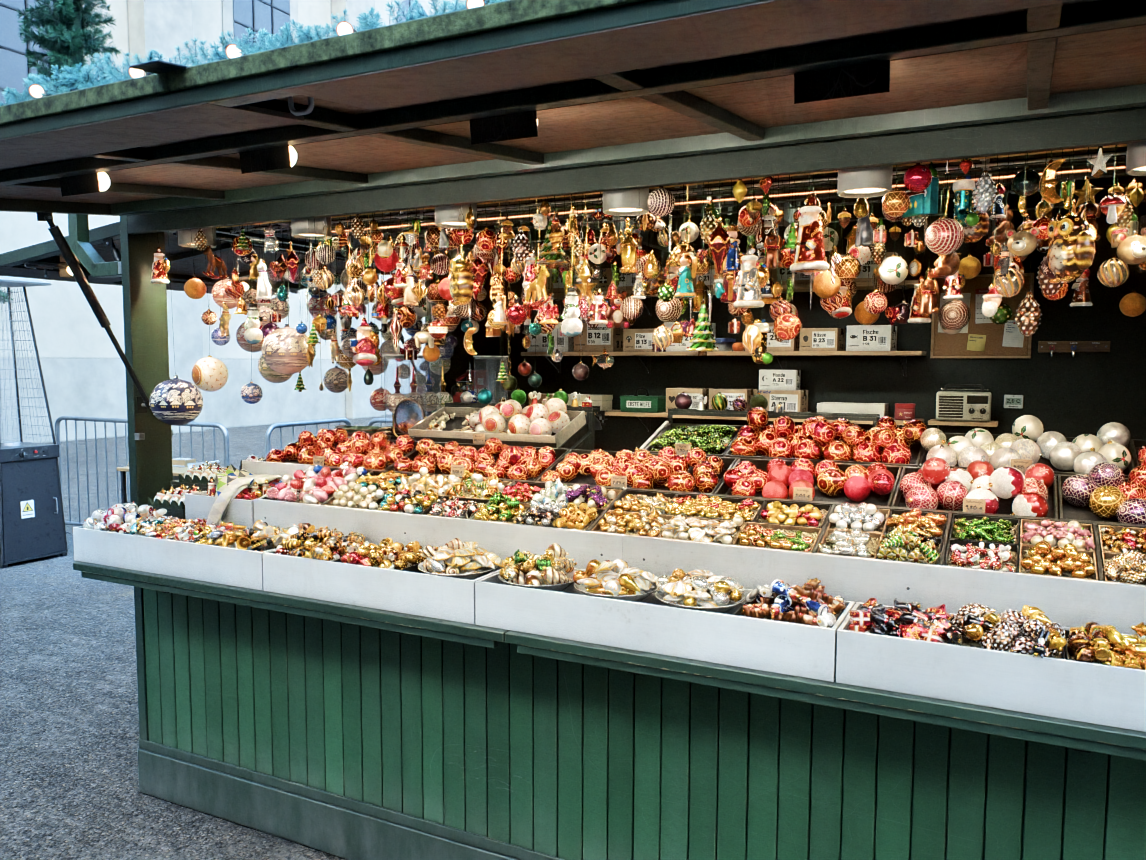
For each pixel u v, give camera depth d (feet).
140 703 10.481
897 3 3.028
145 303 10.239
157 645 10.295
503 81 3.952
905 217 7.017
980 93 5.438
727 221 8.528
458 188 7.993
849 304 8.050
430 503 8.741
